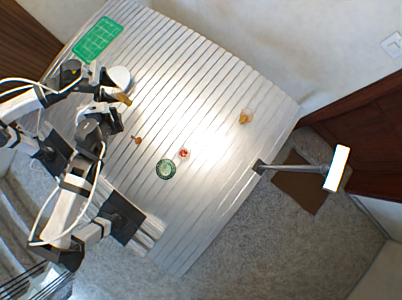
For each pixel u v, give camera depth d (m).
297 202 1.572
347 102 0.755
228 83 0.836
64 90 0.475
